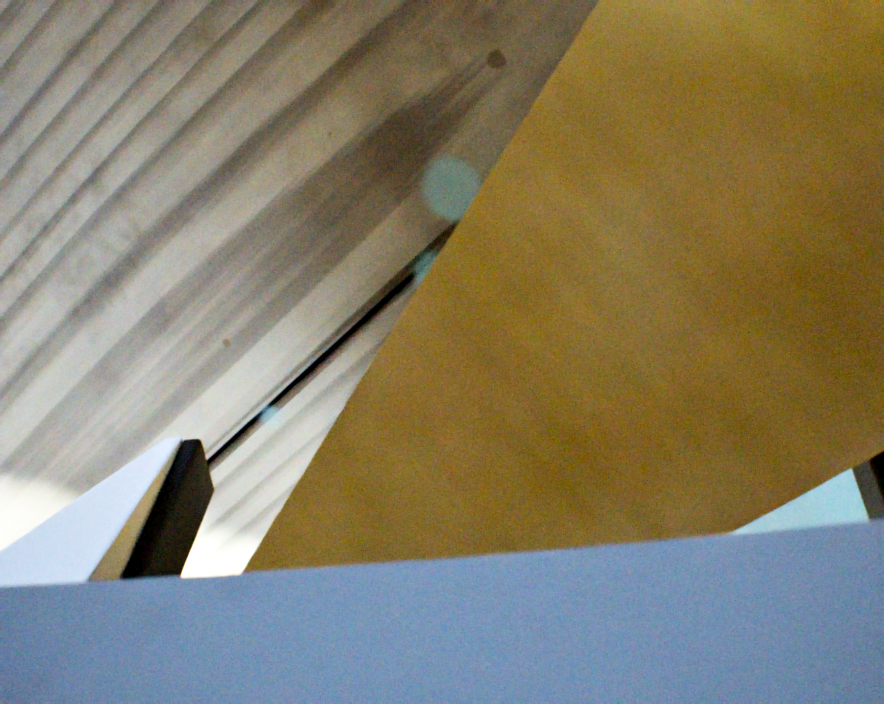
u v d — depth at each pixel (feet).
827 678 0.171
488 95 0.697
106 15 0.747
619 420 0.323
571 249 0.315
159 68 0.747
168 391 0.808
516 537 0.341
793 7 0.284
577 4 0.669
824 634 0.179
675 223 0.305
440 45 0.696
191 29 0.735
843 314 0.300
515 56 0.687
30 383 0.838
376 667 0.187
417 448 0.341
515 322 0.324
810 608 0.184
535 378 0.327
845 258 0.296
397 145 0.720
